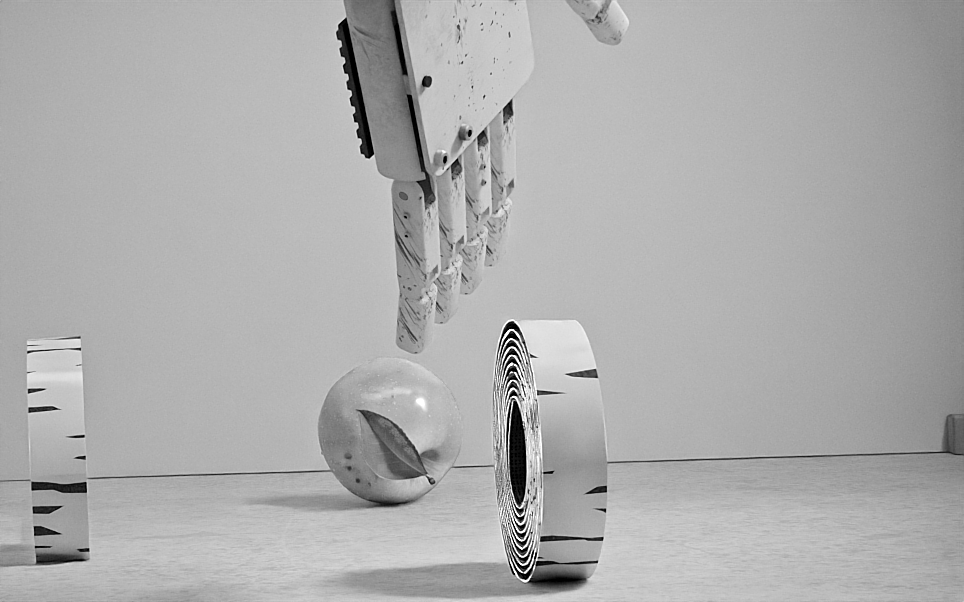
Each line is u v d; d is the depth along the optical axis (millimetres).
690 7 1584
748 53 1579
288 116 1623
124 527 1241
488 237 906
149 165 1637
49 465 1044
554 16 1597
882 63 1568
